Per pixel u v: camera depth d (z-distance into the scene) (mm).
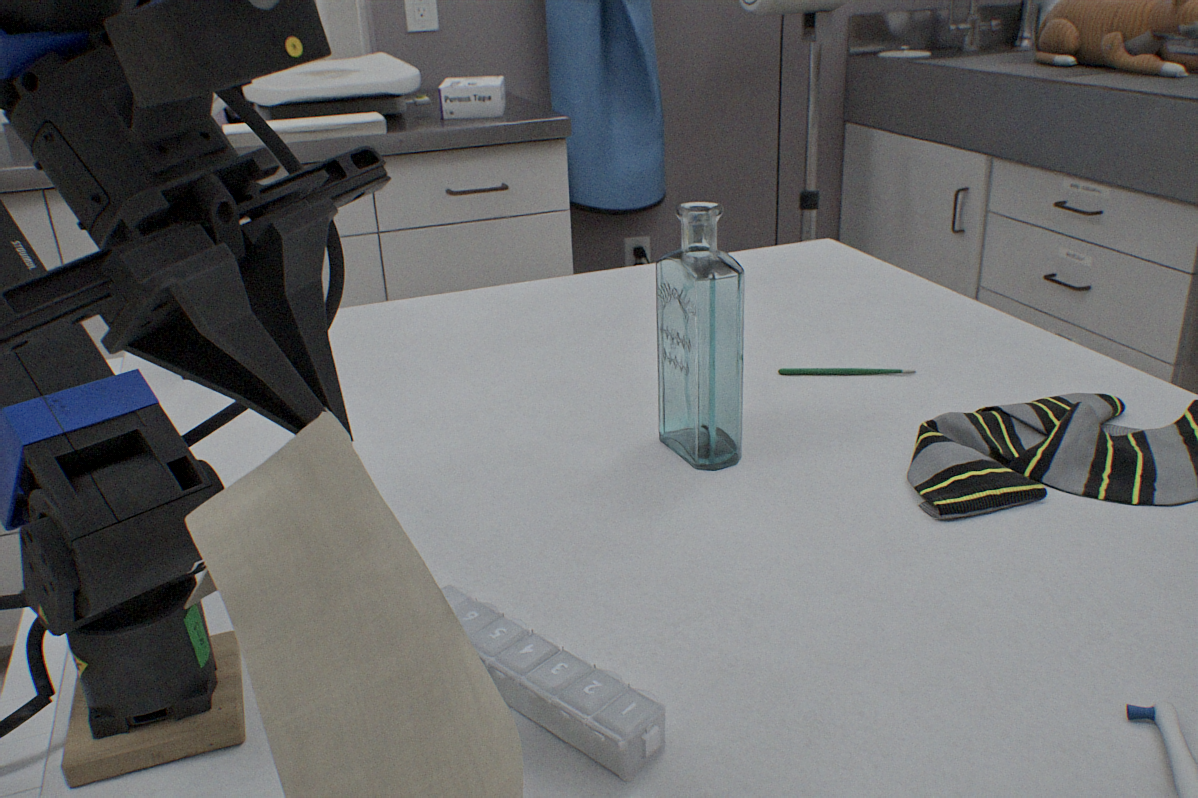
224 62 274
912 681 525
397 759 389
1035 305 2194
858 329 1004
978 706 506
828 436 789
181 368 358
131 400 469
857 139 2684
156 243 321
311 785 375
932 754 477
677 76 2533
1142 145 1840
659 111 2408
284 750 364
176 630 484
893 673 531
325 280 1816
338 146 1721
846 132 2726
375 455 788
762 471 740
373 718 379
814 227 2488
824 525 668
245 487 342
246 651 340
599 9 2297
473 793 410
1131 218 1916
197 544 332
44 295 318
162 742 485
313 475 348
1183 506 673
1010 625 564
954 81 2287
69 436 448
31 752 505
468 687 408
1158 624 560
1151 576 602
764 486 720
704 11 2496
